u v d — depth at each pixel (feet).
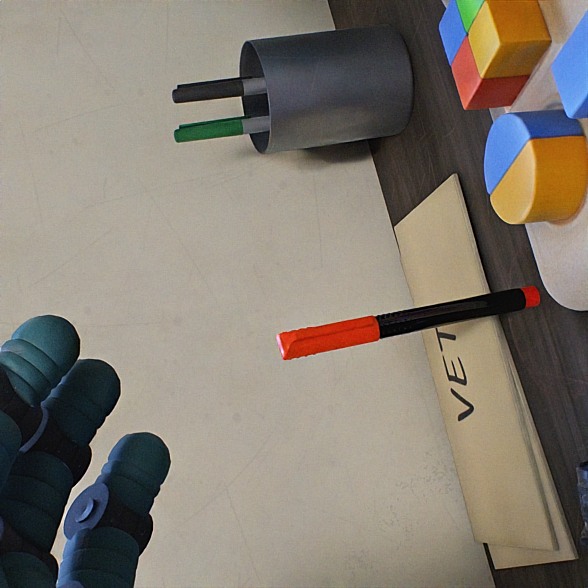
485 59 1.343
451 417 1.982
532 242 1.434
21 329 0.623
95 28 2.177
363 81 1.860
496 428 1.778
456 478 2.045
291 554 1.931
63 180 2.059
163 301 2.027
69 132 2.093
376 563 1.960
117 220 2.058
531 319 1.609
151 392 1.968
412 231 1.998
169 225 2.078
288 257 2.112
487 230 1.705
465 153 1.732
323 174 2.187
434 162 1.872
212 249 2.082
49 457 0.635
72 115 2.106
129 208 2.071
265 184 2.151
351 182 2.195
